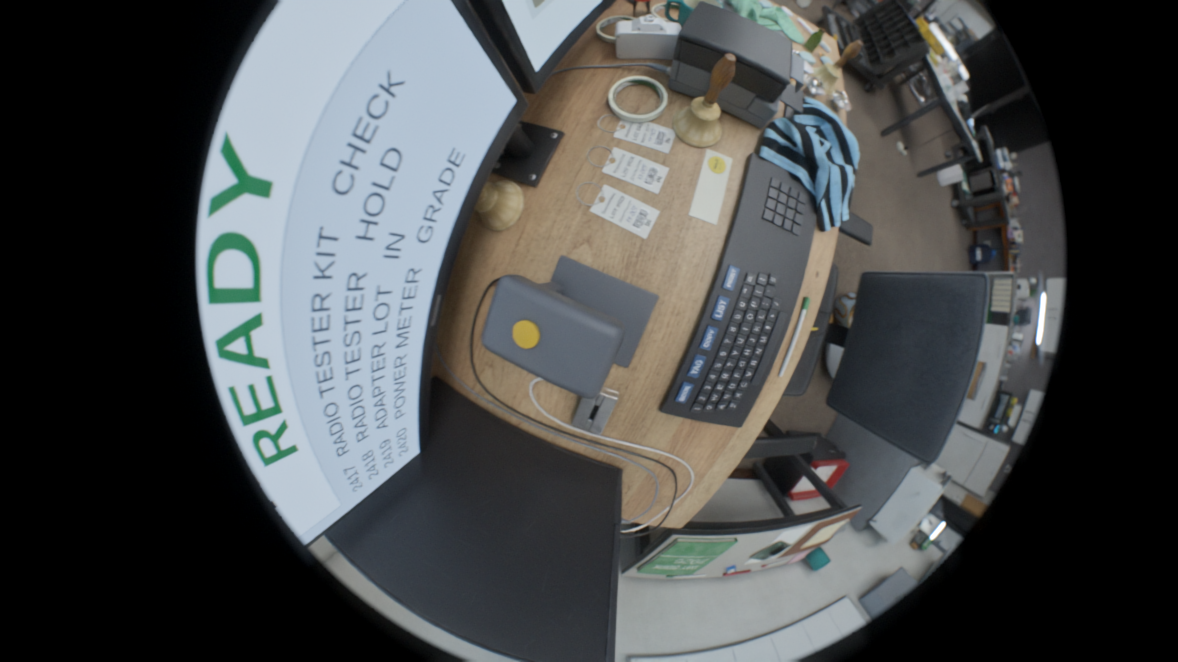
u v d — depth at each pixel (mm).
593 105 357
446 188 137
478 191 175
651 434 332
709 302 329
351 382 74
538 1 109
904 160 1130
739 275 330
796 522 329
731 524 384
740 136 355
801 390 610
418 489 117
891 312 384
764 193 336
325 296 58
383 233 94
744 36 230
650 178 350
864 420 345
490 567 74
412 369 142
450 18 64
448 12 60
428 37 62
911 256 1089
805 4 1150
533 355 171
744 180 340
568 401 335
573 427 329
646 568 290
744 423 332
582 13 162
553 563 109
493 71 122
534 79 169
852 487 576
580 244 346
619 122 356
